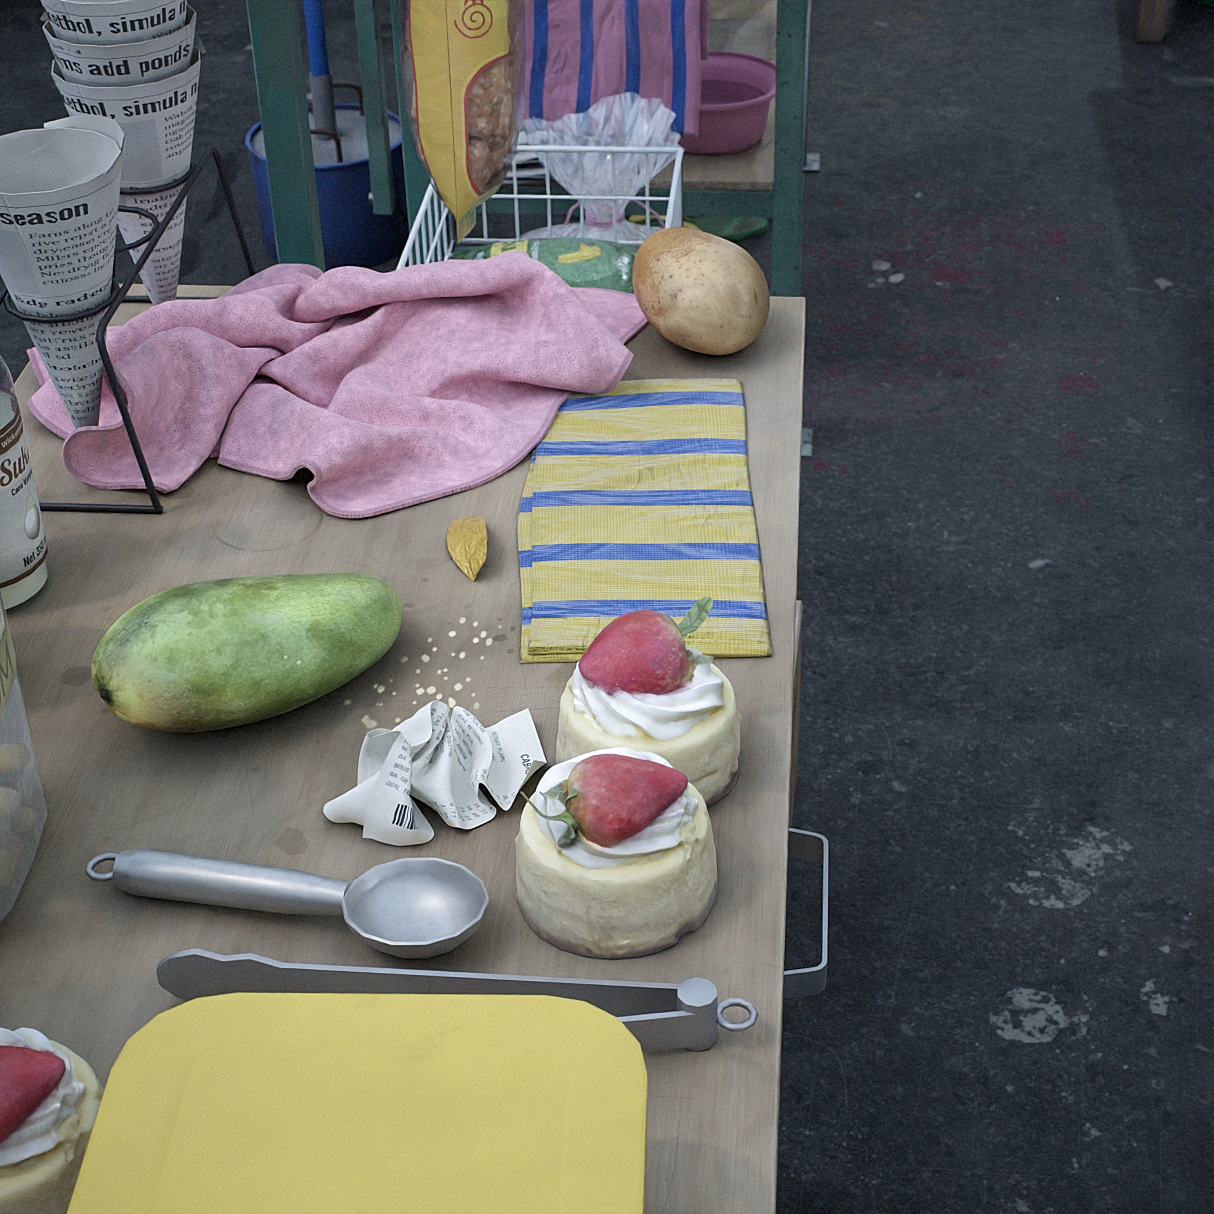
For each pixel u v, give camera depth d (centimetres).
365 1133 64.4
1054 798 202.6
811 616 228.0
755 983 80.0
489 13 129.6
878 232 305.7
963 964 184.7
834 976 183.9
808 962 185.3
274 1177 63.0
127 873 83.5
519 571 103.0
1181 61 357.7
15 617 100.8
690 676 87.6
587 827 79.3
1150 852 196.1
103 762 91.7
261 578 93.4
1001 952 185.8
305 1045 67.3
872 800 202.9
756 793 89.0
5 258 102.0
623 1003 77.8
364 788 86.5
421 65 131.3
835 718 213.4
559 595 100.7
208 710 89.9
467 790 89.4
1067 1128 169.5
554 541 104.5
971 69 356.8
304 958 81.6
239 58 368.3
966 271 294.8
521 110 226.4
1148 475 250.0
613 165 179.1
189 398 112.0
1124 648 222.1
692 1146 73.6
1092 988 182.1
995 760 207.5
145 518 107.7
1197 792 202.9
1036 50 363.3
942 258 298.3
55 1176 68.8
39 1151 68.5
